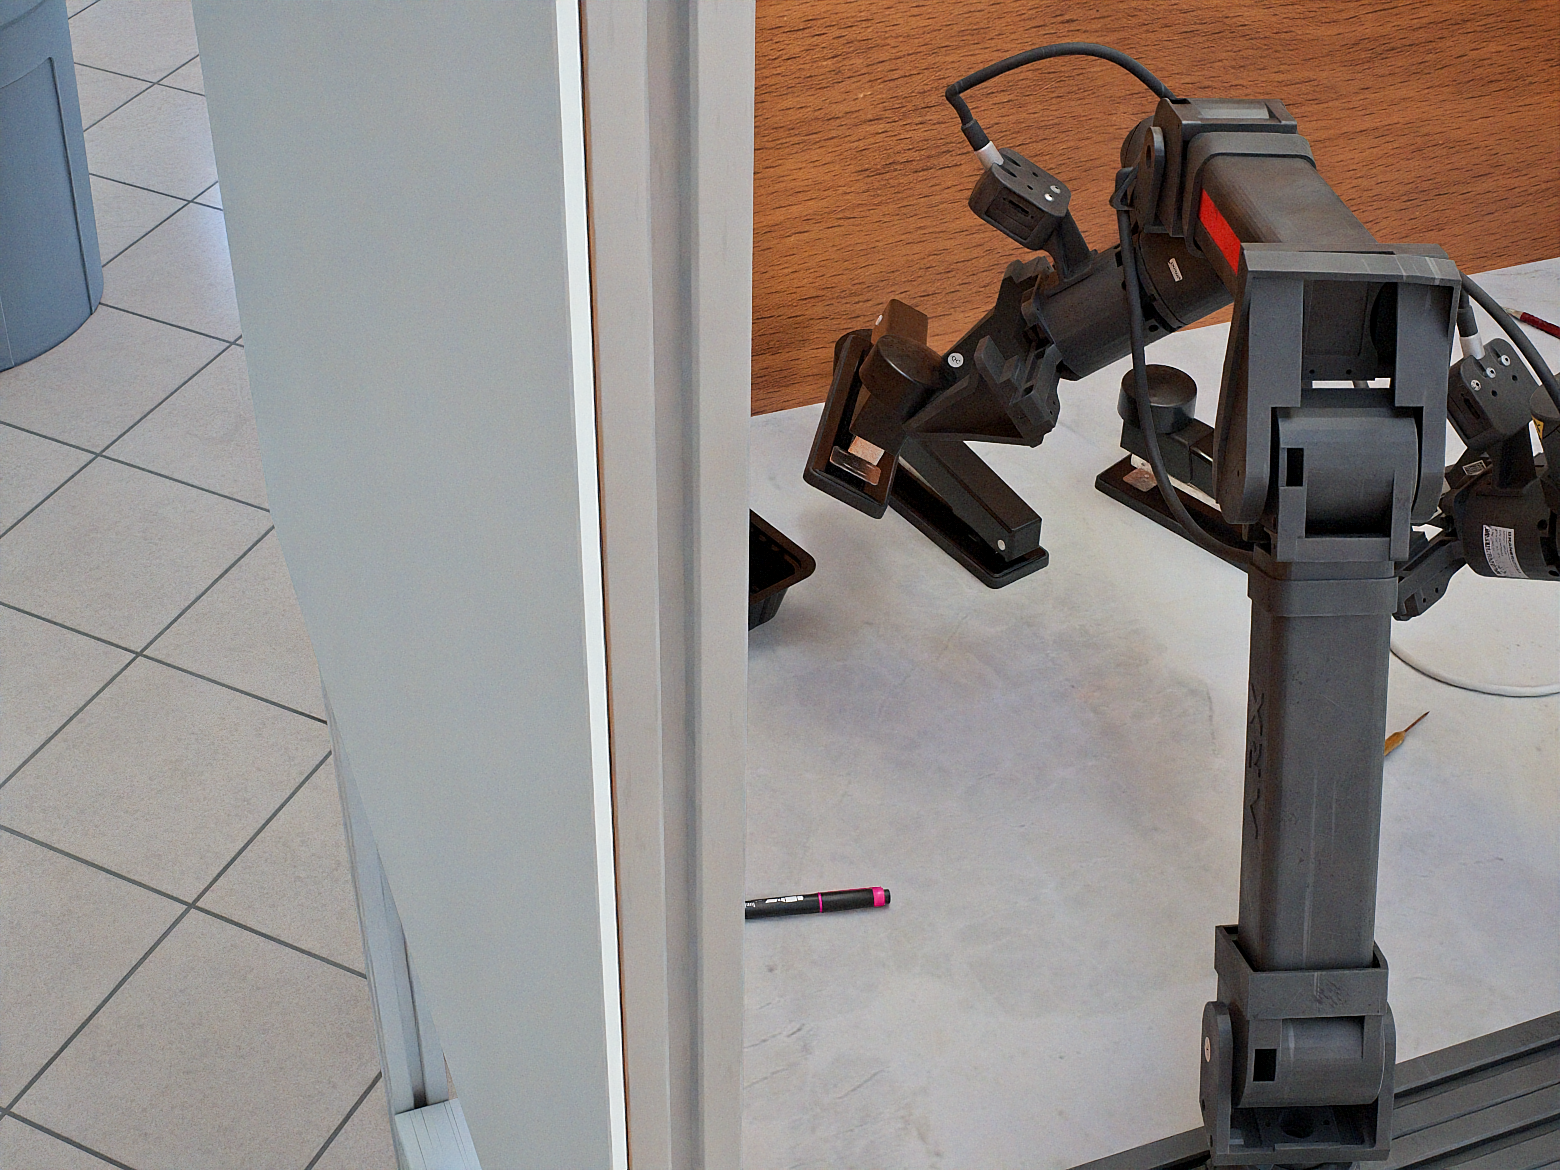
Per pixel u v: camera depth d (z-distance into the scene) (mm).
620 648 585
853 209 1548
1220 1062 985
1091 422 1632
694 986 688
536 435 579
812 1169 1124
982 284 1630
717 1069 711
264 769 2528
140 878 2395
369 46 705
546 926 741
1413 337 920
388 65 678
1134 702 1398
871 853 1294
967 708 1391
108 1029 2235
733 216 515
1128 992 1217
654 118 502
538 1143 883
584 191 497
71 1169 2104
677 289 533
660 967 670
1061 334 1213
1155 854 1297
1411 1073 1126
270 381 1307
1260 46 1587
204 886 2388
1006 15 1495
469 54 559
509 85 522
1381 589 938
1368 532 945
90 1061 2203
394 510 887
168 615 2731
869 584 1483
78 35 3955
